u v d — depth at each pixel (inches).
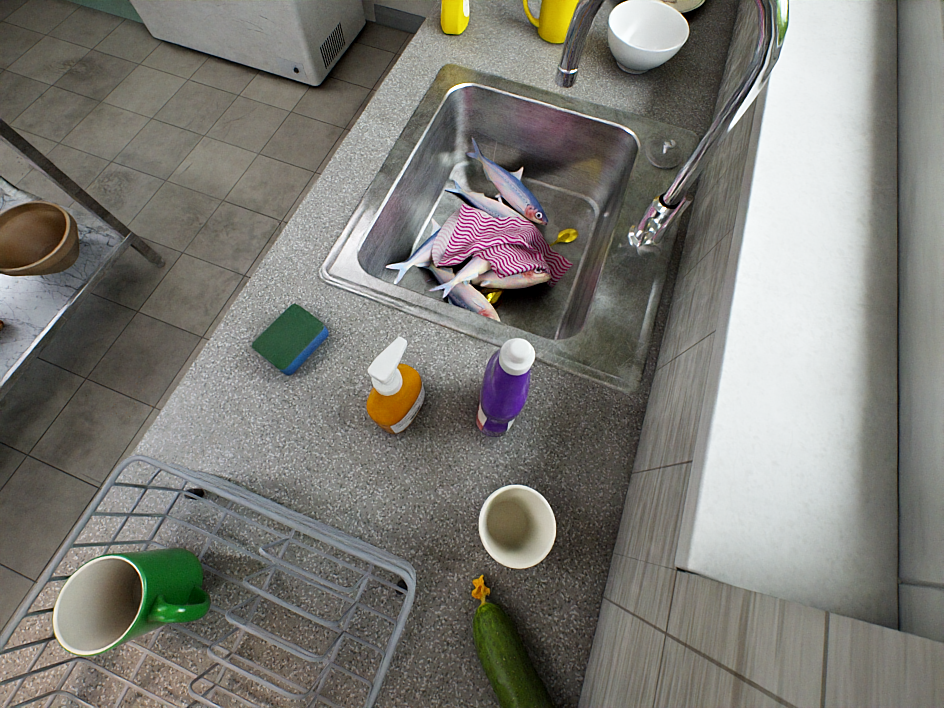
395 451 20.75
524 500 18.41
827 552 13.18
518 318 31.06
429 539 19.31
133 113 77.74
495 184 34.21
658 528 15.92
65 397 57.70
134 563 14.56
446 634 17.94
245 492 19.01
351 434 21.02
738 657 9.92
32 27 86.15
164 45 84.87
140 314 62.57
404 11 84.71
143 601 14.14
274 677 16.53
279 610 18.16
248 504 15.14
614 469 20.63
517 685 15.80
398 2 83.57
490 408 16.24
